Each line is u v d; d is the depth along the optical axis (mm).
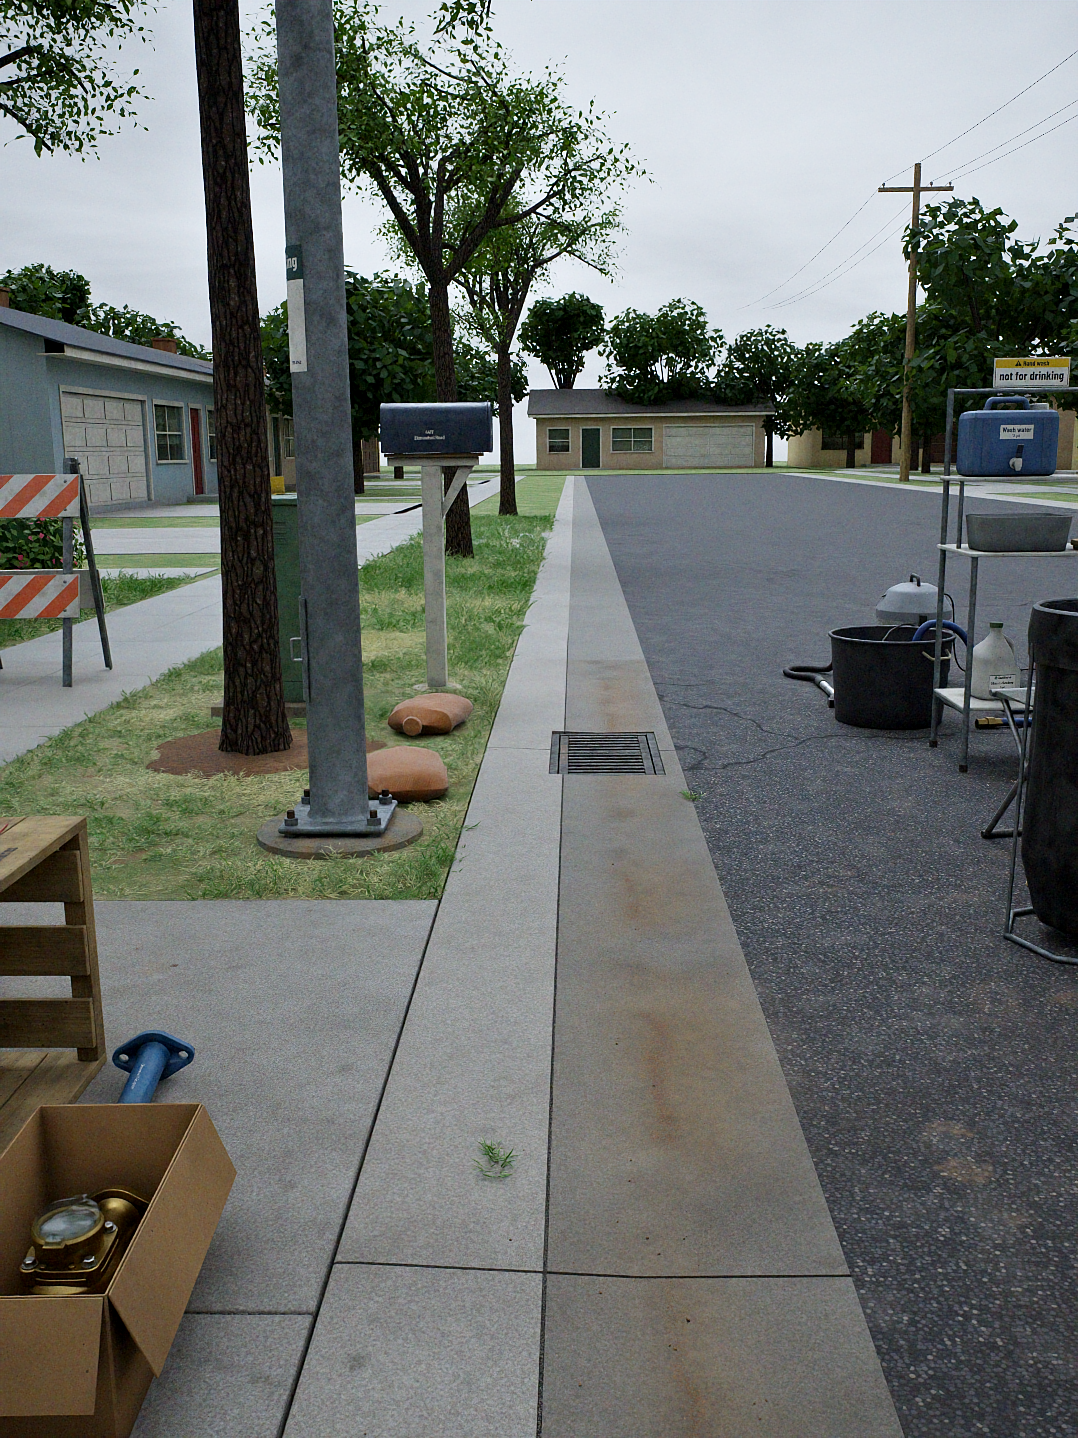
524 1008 2595
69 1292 1550
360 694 3697
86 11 9674
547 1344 1624
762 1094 2250
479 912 3118
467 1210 1902
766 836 3738
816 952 2877
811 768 4521
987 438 4401
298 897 3249
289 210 3408
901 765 4548
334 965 2799
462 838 3704
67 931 2266
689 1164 2038
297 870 3365
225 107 4320
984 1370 1572
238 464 4585
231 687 4782
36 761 4757
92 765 4670
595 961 2848
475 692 6022
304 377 3477
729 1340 1634
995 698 4531
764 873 3414
